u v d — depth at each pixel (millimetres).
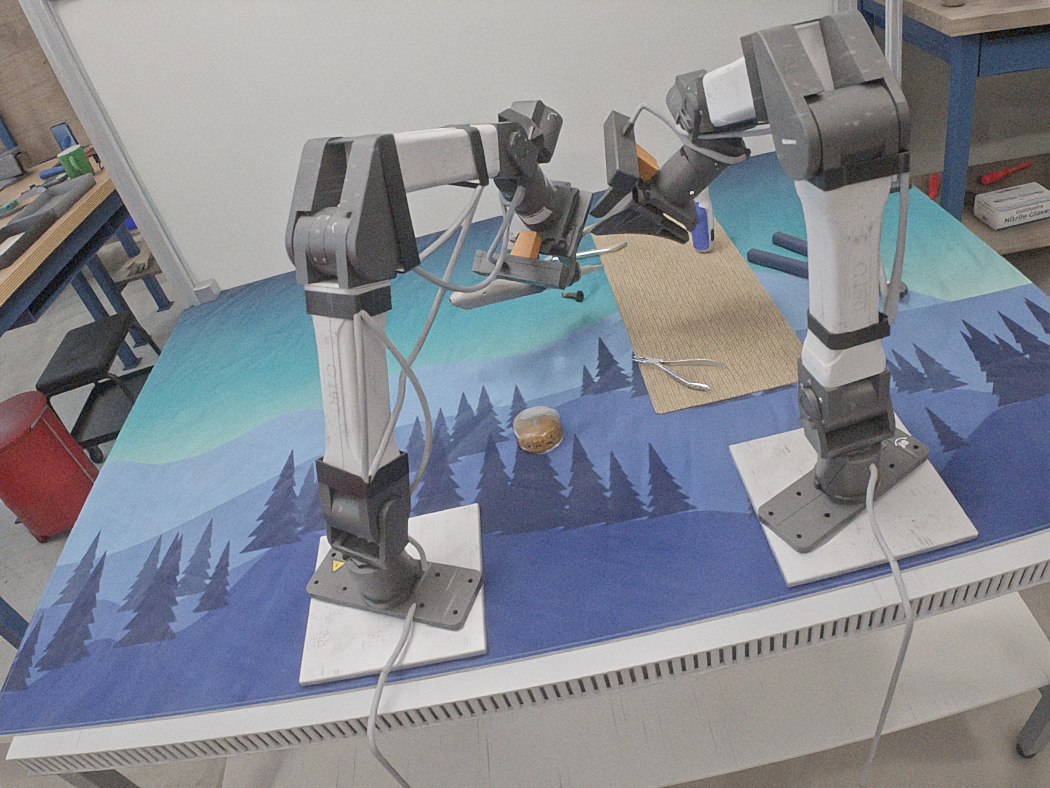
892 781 1145
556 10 1232
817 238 594
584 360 1035
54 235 1698
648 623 690
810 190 561
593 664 674
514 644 707
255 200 1404
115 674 783
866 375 647
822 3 1247
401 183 627
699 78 722
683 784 1239
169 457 1091
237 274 1501
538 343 1093
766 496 762
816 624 649
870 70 518
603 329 1082
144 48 1201
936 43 1588
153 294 3294
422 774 1134
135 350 3089
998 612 1098
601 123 1368
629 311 1099
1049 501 673
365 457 651
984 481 714
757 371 928
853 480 696
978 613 1108
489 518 845
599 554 768
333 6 1195
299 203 632
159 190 1369
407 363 652
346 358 645
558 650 691
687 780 1037
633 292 1136
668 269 1165
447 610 733
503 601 750
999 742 1138
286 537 897
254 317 1385
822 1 1245
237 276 1504
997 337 870
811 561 687
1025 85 2141
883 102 513
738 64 639
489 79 1300
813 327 651
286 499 953
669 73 1316
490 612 743
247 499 971
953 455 750
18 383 3155
